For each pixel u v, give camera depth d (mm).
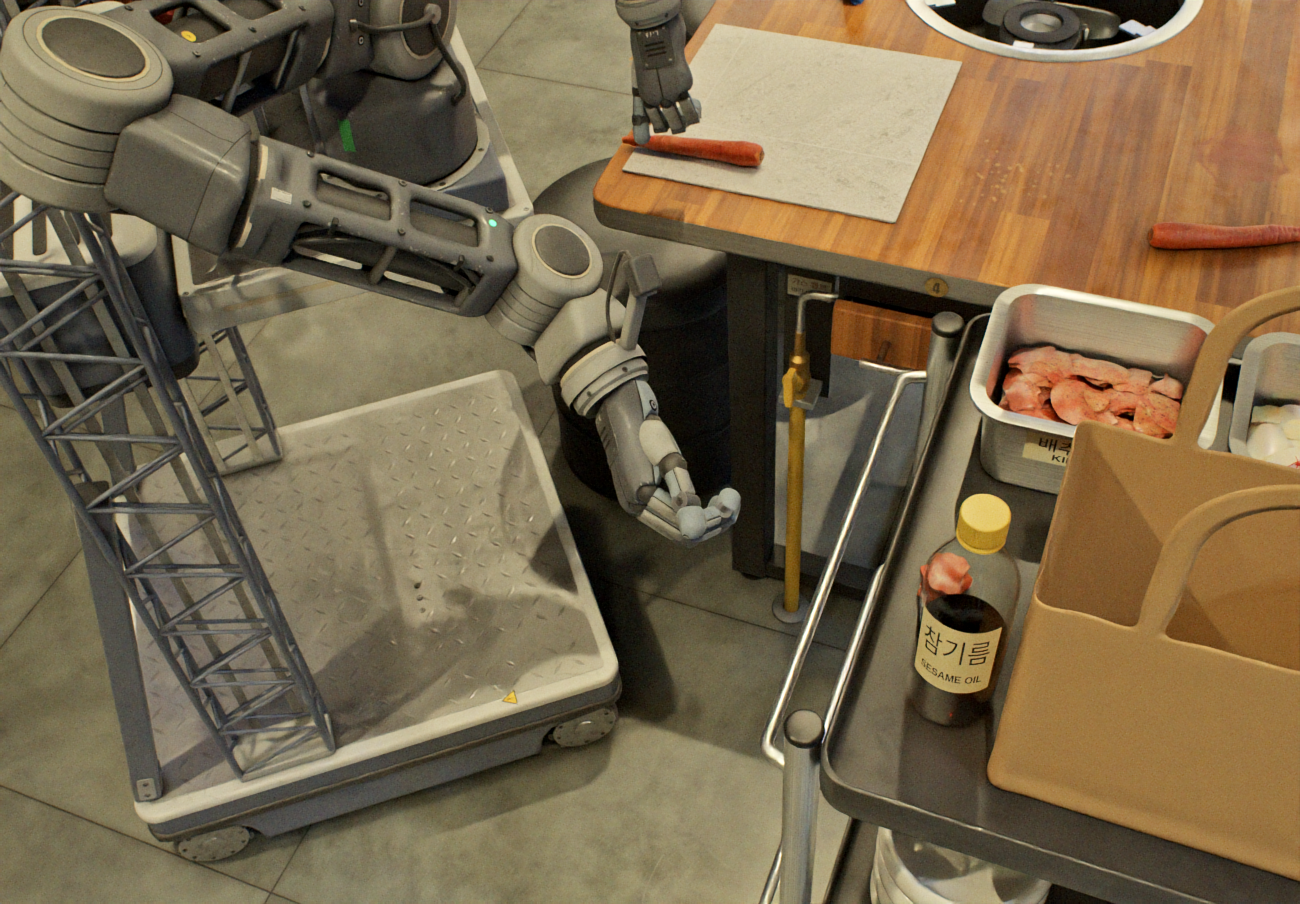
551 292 929
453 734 1699
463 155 1225
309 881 1751
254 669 1587
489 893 1724
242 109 1000
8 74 801
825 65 1638
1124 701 736
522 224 942
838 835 1746
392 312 2474
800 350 1581
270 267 1218
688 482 895
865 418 2226
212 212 840
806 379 1613
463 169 1228
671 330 1851
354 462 1986
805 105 1585
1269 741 714
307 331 2454
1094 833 827
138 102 816
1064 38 1756
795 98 1596
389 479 1959
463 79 1171
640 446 911
